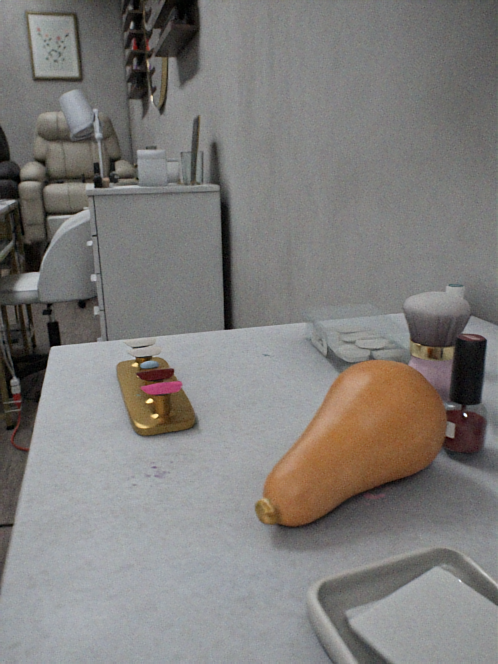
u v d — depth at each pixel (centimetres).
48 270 225.4
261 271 150.3
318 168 106.1
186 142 244.9
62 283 228.8
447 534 27.2
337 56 93.7
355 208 92.7
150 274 177.8
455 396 33.4
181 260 179.2
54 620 22.5
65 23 501.7
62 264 226.2
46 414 41.0
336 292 103.5
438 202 70.2
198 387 45.4
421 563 24.1
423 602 20.8
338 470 27.5
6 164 437.5
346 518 28.6
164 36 210.7
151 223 173.5
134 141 515.5
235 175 167.5
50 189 420.6
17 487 177.5
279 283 136.1
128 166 454.9
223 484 31.8
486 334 57.5
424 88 70.8
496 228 60.5
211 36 180.4
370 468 28.2
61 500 30.5
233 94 160.8
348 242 96.5
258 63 135.6
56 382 47.0
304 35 106.5
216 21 172.1
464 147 64.3
